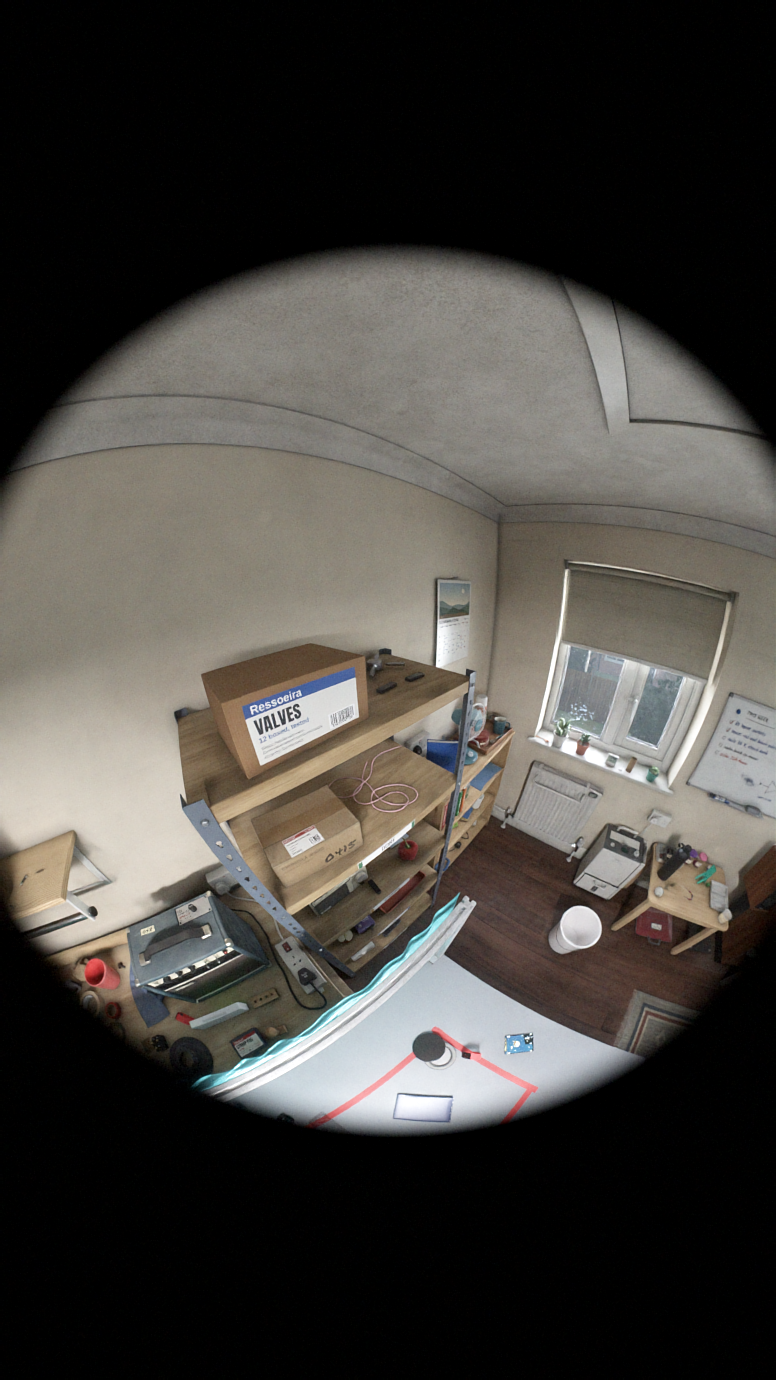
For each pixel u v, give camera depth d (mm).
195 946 321
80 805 326
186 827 574
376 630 931
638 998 428
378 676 738
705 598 713
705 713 787
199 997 293
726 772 685
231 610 561
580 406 293
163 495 340
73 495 185
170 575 424
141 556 359
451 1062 268
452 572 1155
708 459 219
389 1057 300
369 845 625
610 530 922
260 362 206
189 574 457
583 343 122
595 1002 535
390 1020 428
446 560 1100
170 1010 220
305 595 698
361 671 472
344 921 676
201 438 331
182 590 457
